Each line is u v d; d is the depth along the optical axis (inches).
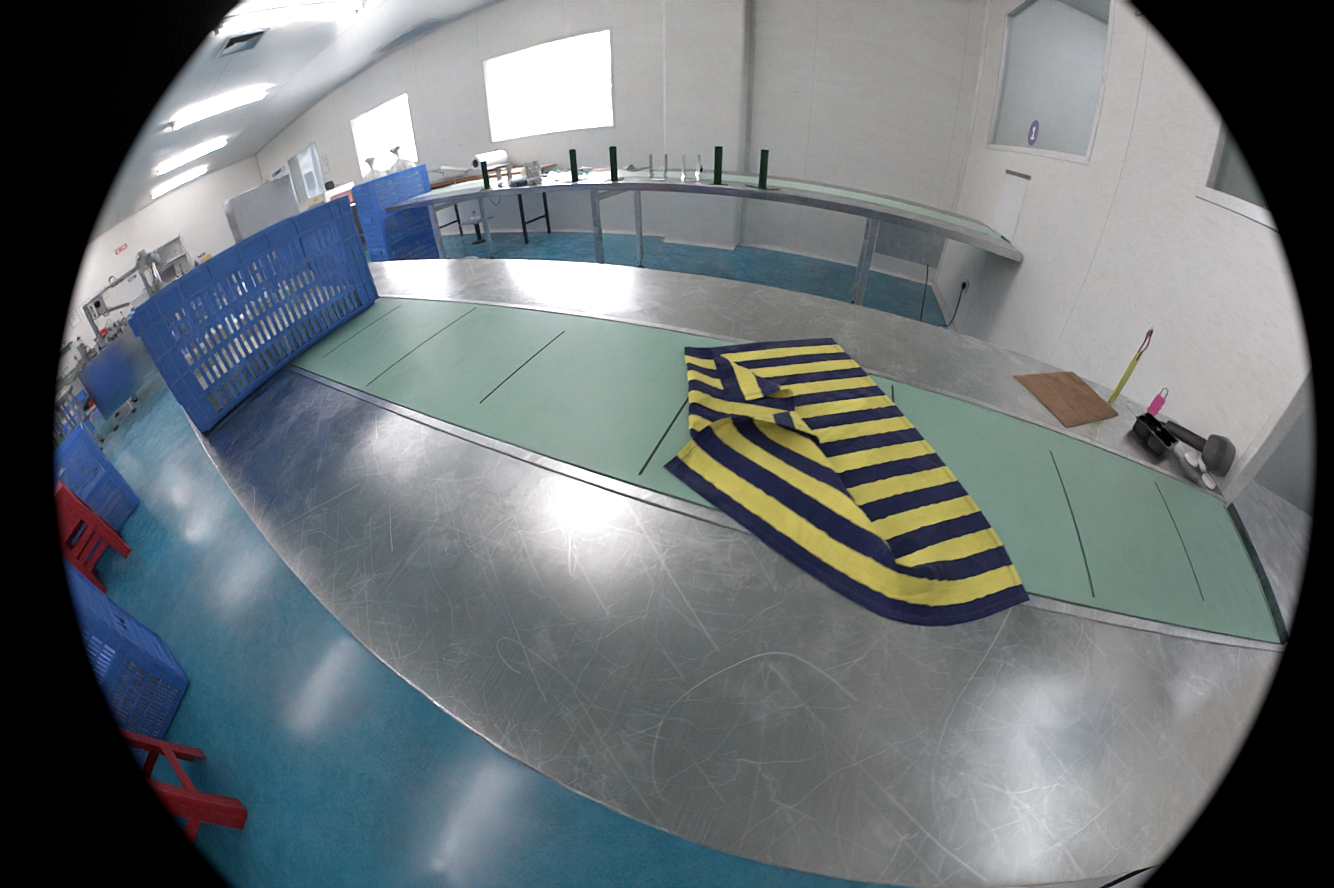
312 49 69.26
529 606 11.84
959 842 6.21
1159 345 22.65
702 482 15.62
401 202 103.48
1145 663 8.31
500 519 14.25
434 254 130.83
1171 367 20.95
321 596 11.16
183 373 15.15
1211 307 15.21
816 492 14.50
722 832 7.31
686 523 14.29
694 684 10.26
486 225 124.50
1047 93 62.35
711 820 7.55
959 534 13.57
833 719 9.34
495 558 13.04
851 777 8.11
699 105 103.16
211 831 13.26
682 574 12.83
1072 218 38.19
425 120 136.09
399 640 10.51
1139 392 25.69
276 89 85.77
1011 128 75.69
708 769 8.54
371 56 105.52
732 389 19.83
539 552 13.30
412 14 79.19
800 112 100.15
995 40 54.78
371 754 27.64
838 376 21.04
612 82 109.69
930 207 78.07
